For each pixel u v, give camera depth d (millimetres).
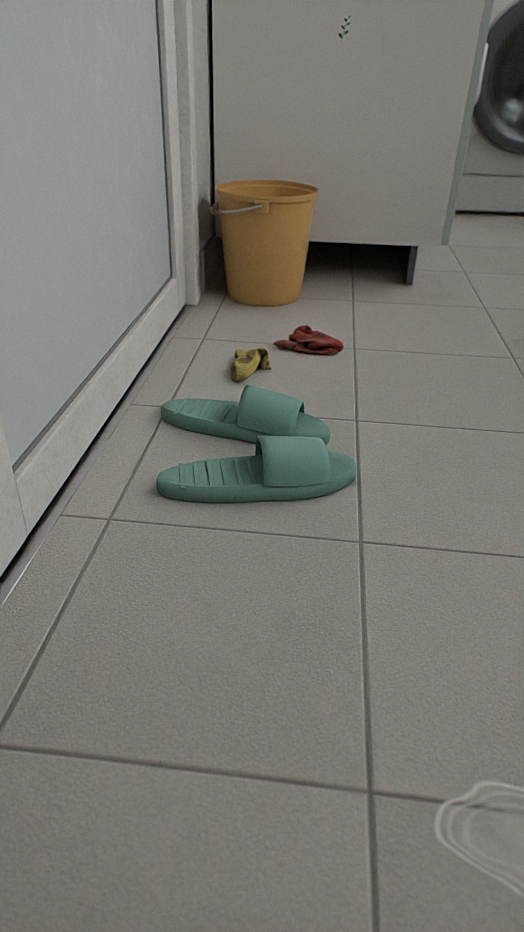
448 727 533
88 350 894
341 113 1412
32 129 685
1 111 621
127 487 822
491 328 1352
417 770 500
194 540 733
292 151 1463
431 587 675
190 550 718
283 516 776
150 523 758
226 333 1298
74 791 481
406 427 974
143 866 438
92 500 796
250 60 1381
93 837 453
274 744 516
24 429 718
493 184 2313
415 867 441
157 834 456
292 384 1097
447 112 1389
